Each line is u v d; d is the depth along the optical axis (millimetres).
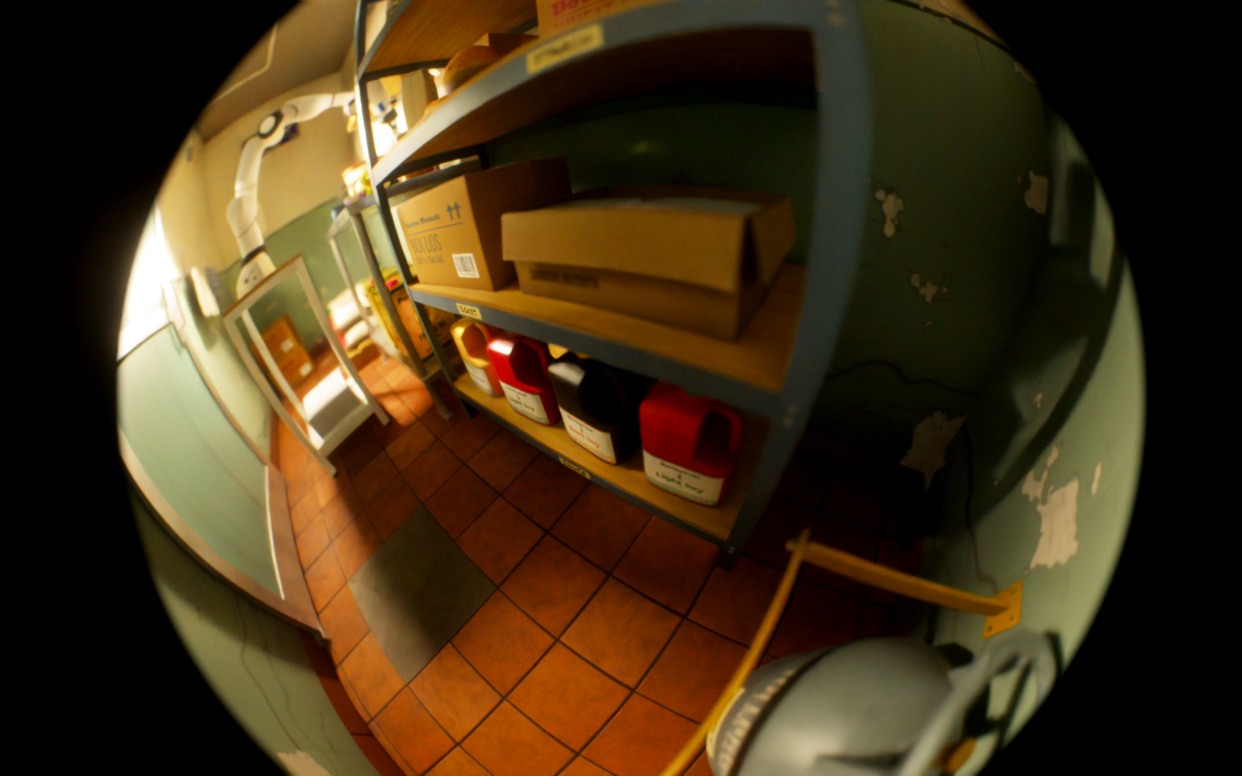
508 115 483
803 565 633
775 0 76
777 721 173
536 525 792
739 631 541
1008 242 236
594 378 630
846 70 96
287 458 1001
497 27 387
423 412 1180
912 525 590
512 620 591
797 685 207
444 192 458
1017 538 182
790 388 295
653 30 137
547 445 794
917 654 158
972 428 441
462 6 228
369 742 209
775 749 140
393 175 583
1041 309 202
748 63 252
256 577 311
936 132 228
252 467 623
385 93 553
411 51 331
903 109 244
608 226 345
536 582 669
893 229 411
